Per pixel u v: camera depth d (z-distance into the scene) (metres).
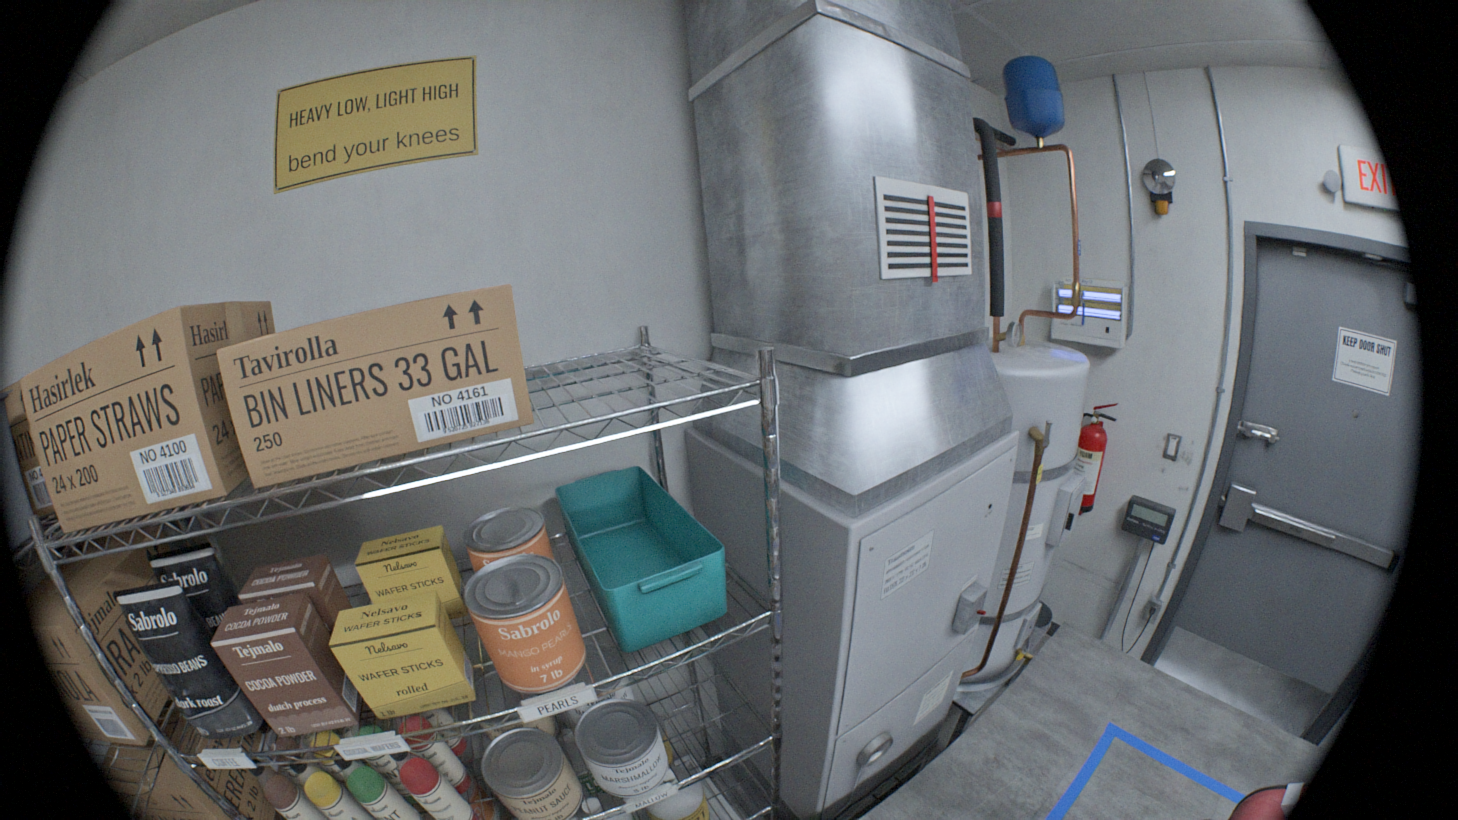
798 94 0.608
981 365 0.827
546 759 0.649
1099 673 0.773
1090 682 0.760
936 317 0.747
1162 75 0.887
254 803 0.381
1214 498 1.057
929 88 0.650
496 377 0.471
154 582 0.405
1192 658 1.123
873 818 0.621
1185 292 1.103
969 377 0.801
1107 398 1.509
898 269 0.666
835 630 0.696
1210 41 0.556
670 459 1.148
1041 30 0.938
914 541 0.712
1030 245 1.706
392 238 0.745
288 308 0.659
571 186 0.900
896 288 0.681
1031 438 1.086
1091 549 1.629
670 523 0.889
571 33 0.806
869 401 0.673
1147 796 0.403
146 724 0.198
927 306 0.729
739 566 0.988
